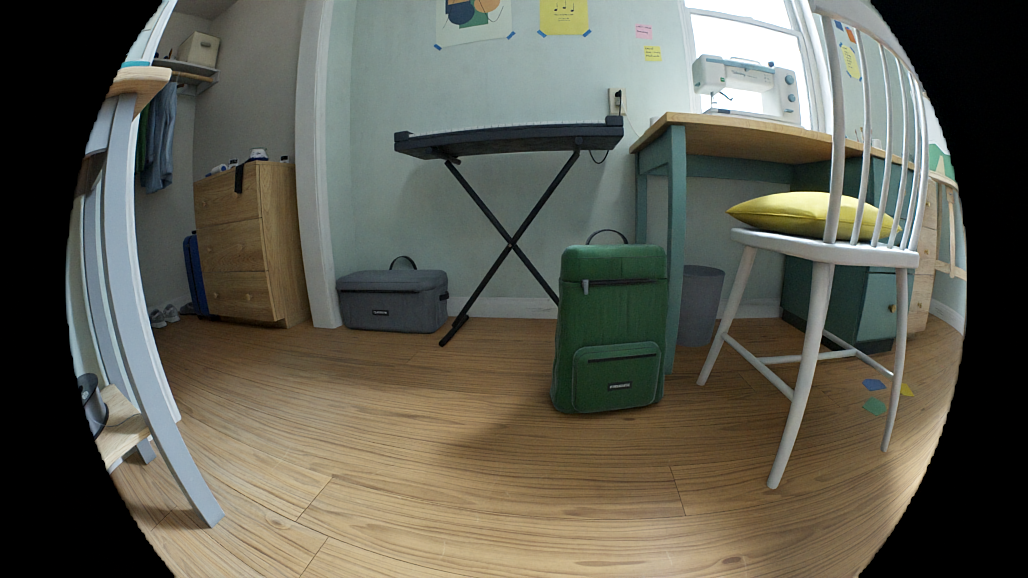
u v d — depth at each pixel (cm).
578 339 72.8
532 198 139.1
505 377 96.6
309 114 117.8
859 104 98.7
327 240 133.2
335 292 139.2
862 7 18.0
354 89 139.0
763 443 56.3
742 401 73.1
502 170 138.3
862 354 53.0
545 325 139.9
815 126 115.5
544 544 41.7
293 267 141.3
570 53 122.2
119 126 19.4
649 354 70.3
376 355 111.8
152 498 29.7
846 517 29.4
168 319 137.4
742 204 68.8
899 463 31.5
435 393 87.7
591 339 72.9
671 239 83.5
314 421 71.1
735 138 83.3
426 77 133.3
